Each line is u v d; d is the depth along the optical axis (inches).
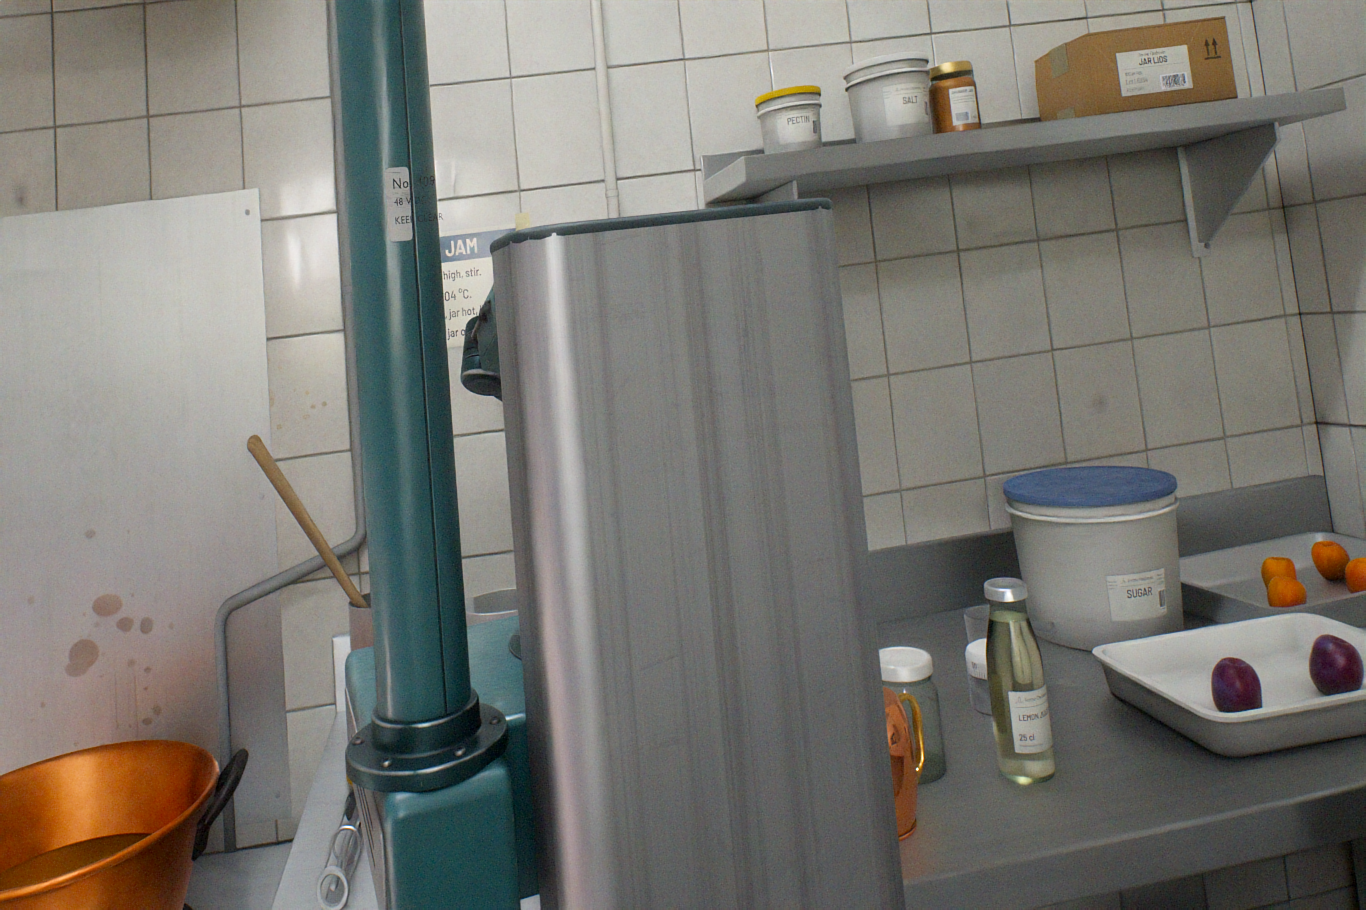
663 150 64.10
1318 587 56.09
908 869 34.99
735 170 56.24
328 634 58.96
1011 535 62.29
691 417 19.69
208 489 59.24
